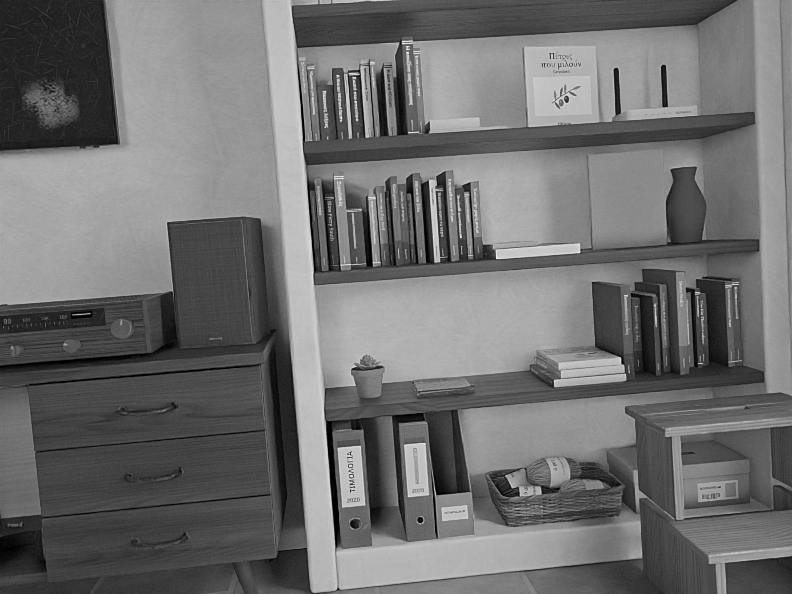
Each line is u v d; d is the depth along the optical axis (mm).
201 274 1846
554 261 1933
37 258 2114
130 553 1739
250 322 1857
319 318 2186
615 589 1849
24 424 2124
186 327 1856
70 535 1726
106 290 2134
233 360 1725
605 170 2021
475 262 1917
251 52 2120
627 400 2275
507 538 1965
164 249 2139
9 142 2013
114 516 1731
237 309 1852
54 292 2124
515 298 2227
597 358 2015
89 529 1728
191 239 1840
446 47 2161
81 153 2104
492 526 2026
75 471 1717
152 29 2096
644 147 2226
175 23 2099
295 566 2111
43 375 1695
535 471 2059
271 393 1955
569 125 1912
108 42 2023
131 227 2128
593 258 1940
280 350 2184
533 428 2258
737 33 2002
